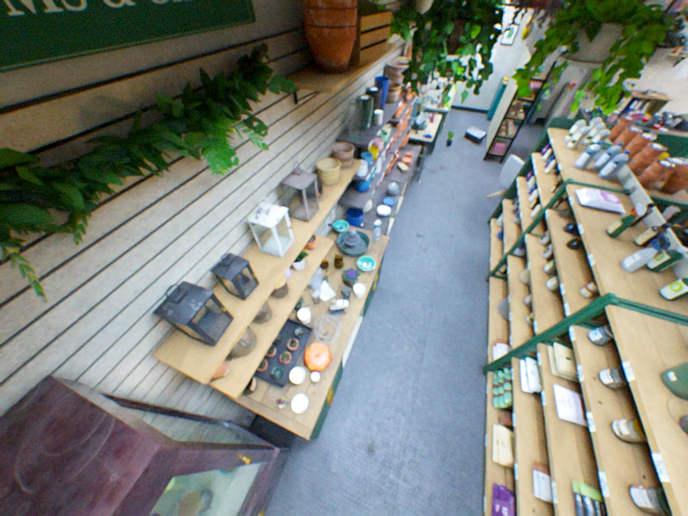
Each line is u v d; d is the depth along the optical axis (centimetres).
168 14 65.3
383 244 231.4
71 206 52.4
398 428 209.7
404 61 260.4
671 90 529.4
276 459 155.8
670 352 108.9
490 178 468.4
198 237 95.6
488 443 193.5
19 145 48.4
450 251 344.0
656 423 91.4
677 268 138.4
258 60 90.3
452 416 215.9
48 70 50.2
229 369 118.6
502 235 336.2
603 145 212.5
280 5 101.7
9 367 56.6
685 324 117.8
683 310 122.7
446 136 586.5
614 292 129.2
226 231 108.8
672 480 81.1
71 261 61.4
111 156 55.3
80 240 61.8
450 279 312.5
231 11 81.4
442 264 328.4
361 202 234.8
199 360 90.0
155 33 63.9
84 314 68.1
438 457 197.5
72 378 69.3
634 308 123.1
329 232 241.9
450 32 97.9
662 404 95.5
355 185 253.3
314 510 177.1
